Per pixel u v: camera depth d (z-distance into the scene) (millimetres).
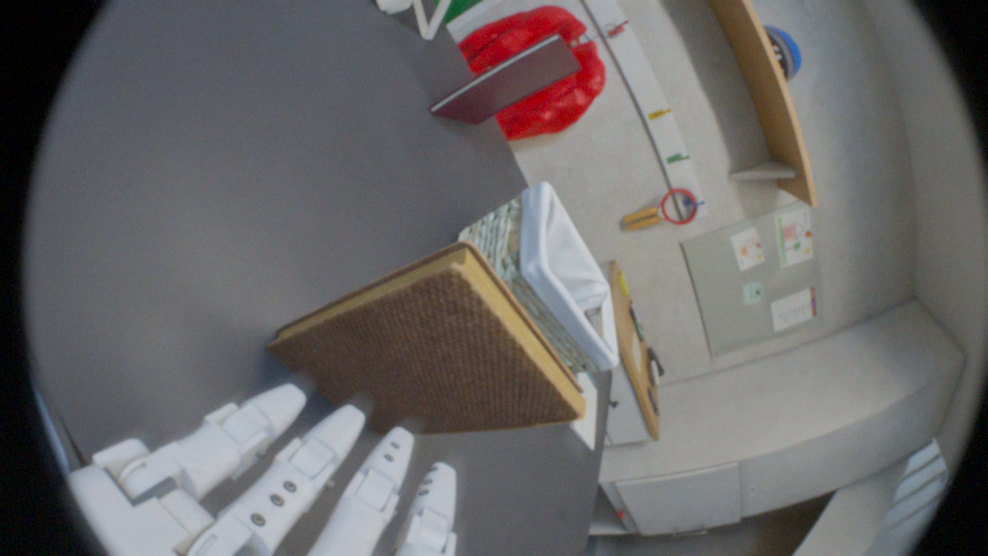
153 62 144
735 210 1072
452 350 162
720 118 961
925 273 750
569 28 921
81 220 98
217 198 201
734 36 763
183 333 159
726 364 1332
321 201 294
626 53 953
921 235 740
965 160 339
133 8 107
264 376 203
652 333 1383
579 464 594
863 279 962
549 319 392
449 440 343
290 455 73
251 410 77
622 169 1147
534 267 337
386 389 204
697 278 1210
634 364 1051
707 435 1097
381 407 225
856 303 1009
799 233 1001
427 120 502
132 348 123
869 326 965
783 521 1475
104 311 109
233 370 184
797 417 912
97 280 108
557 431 560
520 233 416
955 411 463
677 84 961
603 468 1216
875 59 604
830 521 780
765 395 1087
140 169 143
